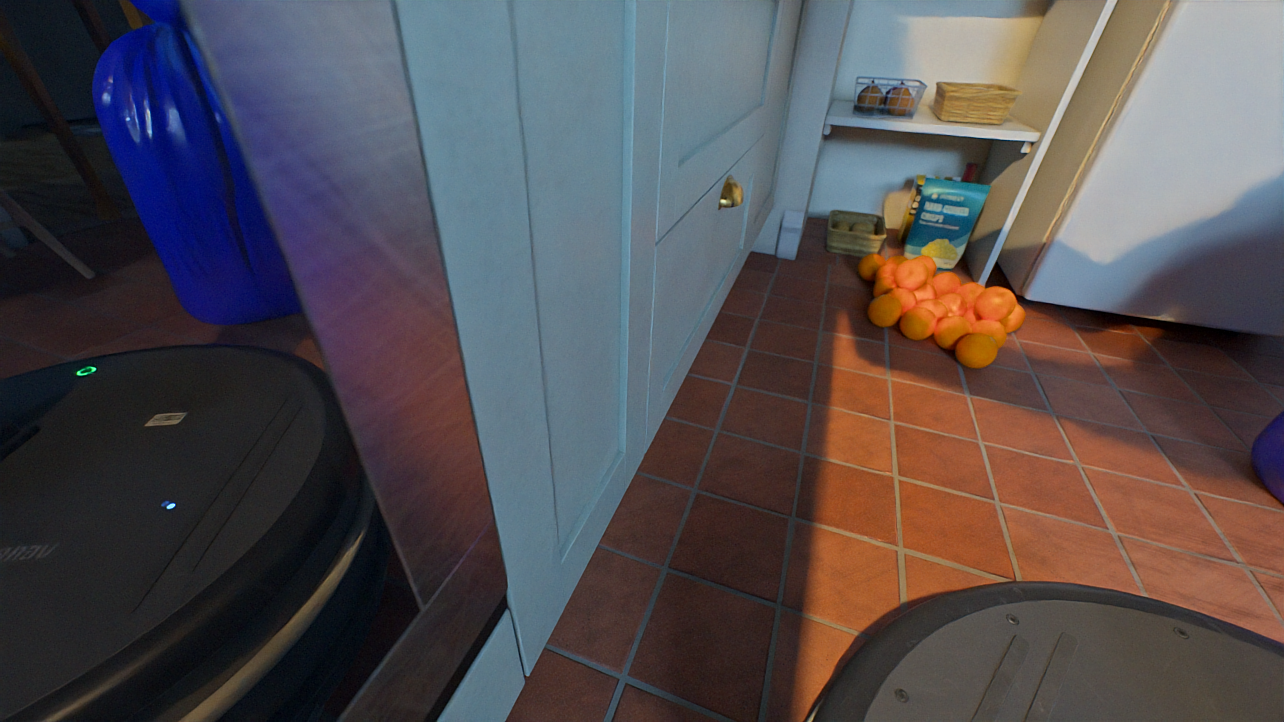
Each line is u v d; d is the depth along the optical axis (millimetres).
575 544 474
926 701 325
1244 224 1093
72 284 198
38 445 303
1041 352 1199
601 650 604
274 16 129
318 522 251
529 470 343
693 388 1045
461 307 234
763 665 593
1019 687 334
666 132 454
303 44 138
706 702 559
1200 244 1137
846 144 1835
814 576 692
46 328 243
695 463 867
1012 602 384
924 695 328
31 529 323
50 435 314
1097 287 1249
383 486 207
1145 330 1303
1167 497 826
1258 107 995
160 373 225
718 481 834
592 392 448
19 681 250
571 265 352
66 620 276
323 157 150
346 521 229
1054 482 848
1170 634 366
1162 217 1135
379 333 187
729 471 853
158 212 163
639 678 579
